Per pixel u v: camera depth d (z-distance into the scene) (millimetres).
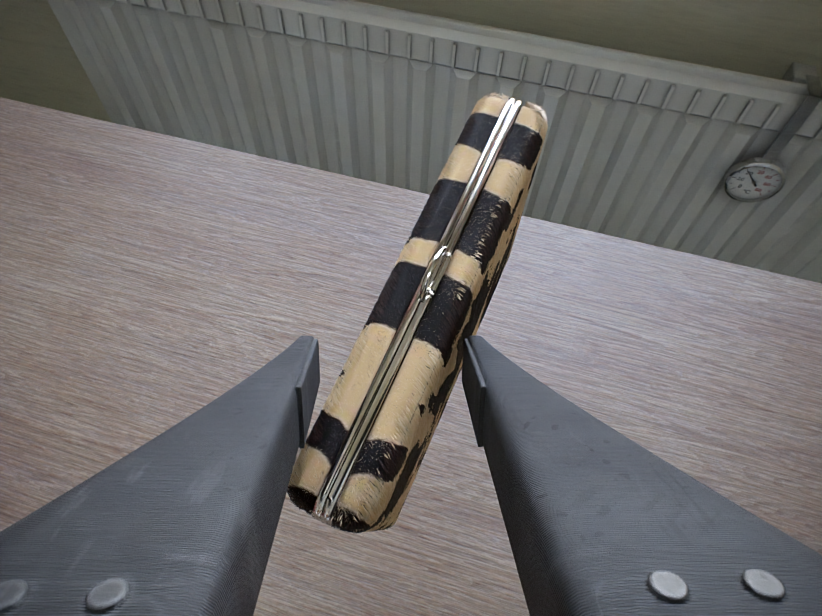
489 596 274
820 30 552
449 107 657
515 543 90
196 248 385
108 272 373
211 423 100
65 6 701
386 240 392
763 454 315
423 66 619
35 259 377
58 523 74
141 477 84
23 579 65
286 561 280
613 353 347
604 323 359
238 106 748
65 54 881
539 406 108
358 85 672
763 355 349
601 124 615
